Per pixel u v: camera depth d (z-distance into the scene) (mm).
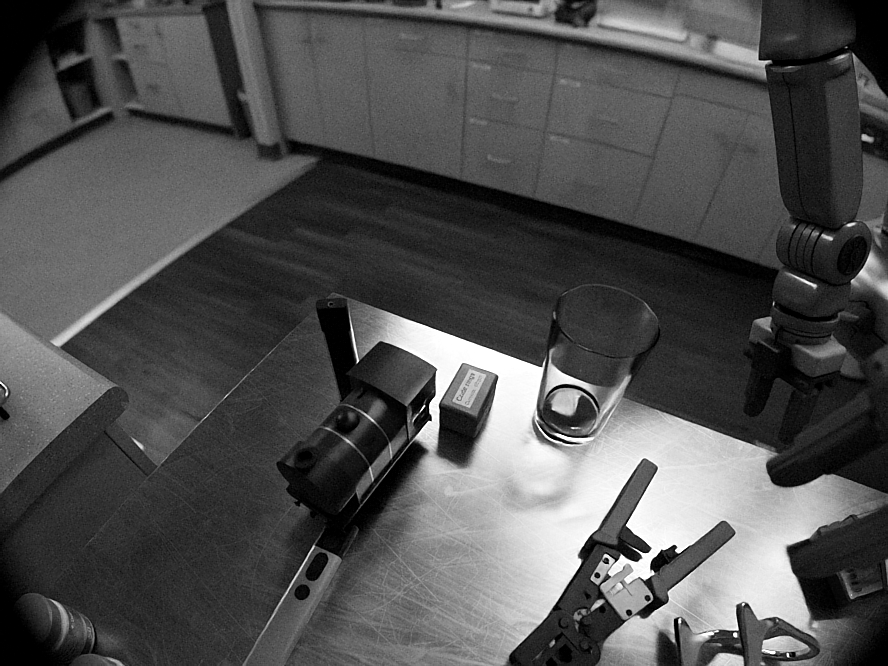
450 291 1938
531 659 304
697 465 447
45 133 2775
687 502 419
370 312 583
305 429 459
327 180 2579
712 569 375
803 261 419
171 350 1645
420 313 1835
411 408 389
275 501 405
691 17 1910
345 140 2547
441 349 543
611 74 1758
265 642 314
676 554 373
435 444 454
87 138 3051
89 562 351
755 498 422
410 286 1950
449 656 326
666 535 396
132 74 2917
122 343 1658
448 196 2497
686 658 308
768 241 1914
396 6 1944
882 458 737
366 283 1953
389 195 2481
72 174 2641
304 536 385
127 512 387
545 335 1775
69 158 2816
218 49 2538
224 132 3011
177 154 2810
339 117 2457
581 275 2050
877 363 201
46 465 387
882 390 175
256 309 1815
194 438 445
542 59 1832
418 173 2577
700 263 2161
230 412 469
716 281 2067
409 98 2209
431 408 483
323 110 2468
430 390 412
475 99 2075
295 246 2121
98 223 2234
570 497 420
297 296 1878
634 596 339
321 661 319
